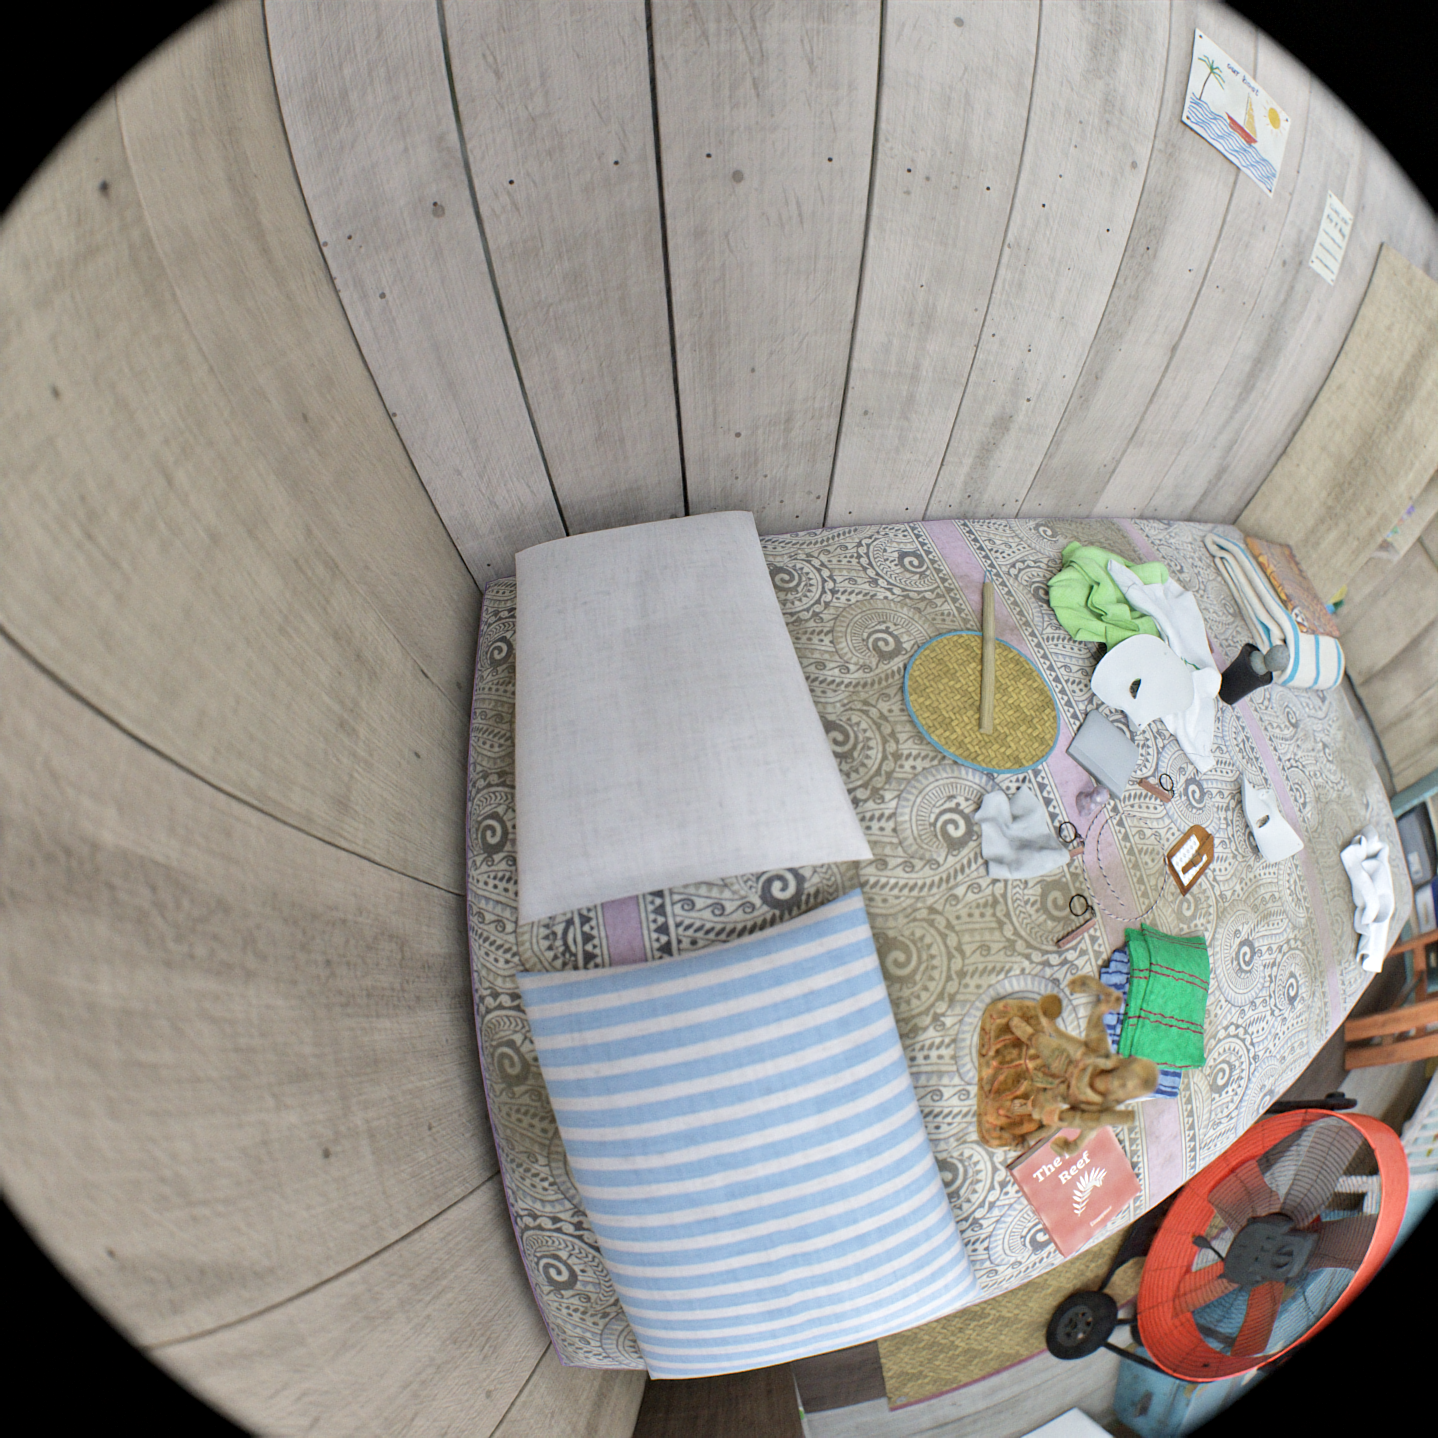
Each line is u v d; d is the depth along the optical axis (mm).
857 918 478
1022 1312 465
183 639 237
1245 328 465
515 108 254
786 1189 315
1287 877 489
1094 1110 264
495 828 598
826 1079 368
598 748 518
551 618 612
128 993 130
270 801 317
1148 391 651
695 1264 273
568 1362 249
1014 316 550
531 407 610
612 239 429
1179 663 580
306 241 292
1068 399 684
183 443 215
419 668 635
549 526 805
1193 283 425
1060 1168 346
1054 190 355
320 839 381
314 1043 278
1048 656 705
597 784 503
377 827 473
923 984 495
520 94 240
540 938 530
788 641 618
